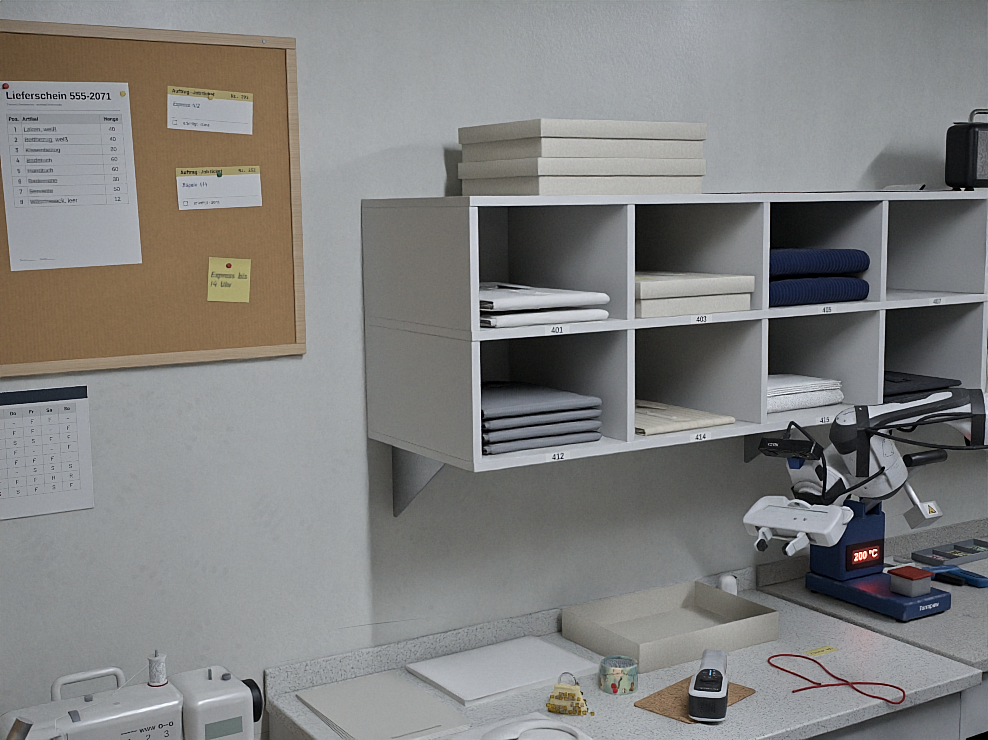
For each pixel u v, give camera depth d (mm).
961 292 2757
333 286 2349
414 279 2204
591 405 2233
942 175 3185
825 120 2957
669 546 2843
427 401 2200
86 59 2067
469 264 2041
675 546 2853
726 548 2934
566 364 2387
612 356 2262
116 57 2092
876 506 2870
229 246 2225
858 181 3034
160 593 2238
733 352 2457
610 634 2507
